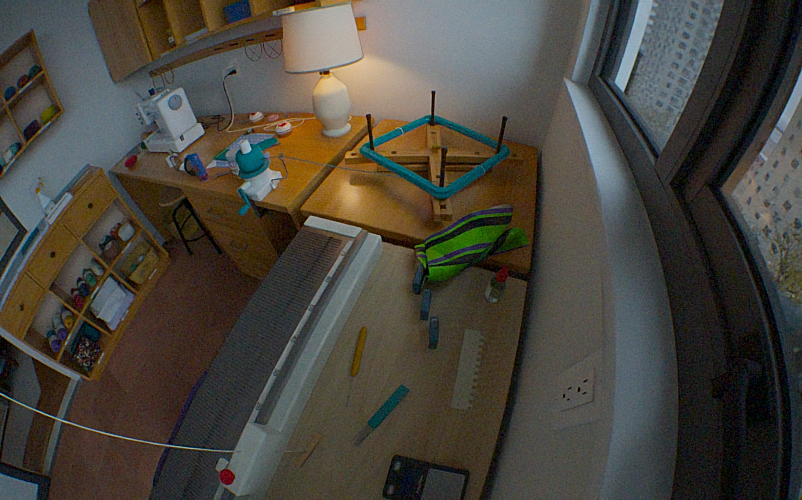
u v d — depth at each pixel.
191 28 0.653
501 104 0.835
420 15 0.663
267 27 0.777
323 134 0.927
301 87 0.996
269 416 0.363
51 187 0.657
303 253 0.548
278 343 0.435
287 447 0.384
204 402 0.362
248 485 0.264
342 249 0.553
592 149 0.343
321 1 0.502
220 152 0.910
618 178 0.303
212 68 0.975
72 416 0.777
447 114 0.935
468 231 0.559
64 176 0.731
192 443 0.318
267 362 0.415
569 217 0.447
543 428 0.293
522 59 0.686
